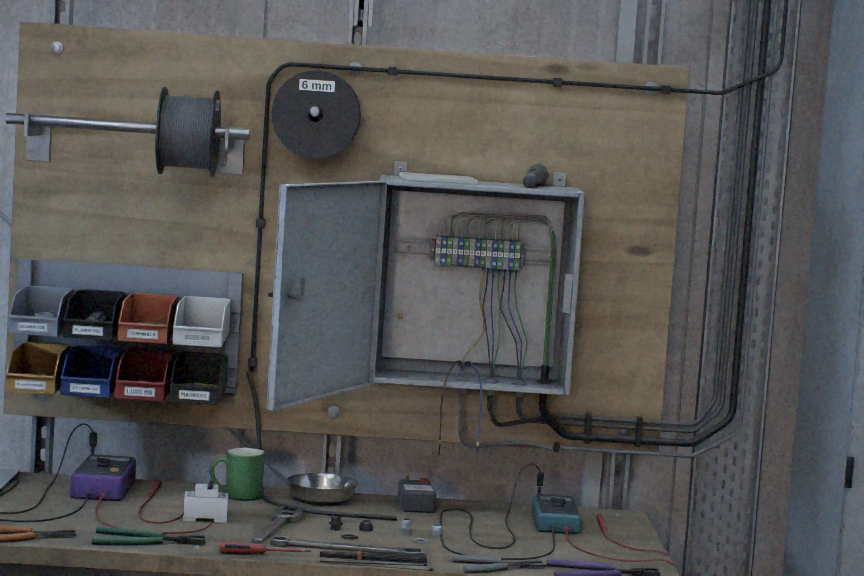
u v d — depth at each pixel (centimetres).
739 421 409.0
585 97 399.5
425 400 406.2
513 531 380.6
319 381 363.5
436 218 400.0
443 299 401.9
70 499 382.7
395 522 381.5
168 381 392.8
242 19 422.6
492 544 368.5
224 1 422.2
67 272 401.9
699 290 430.3
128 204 401.0
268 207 401.3
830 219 391.2
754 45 400.2
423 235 400.4
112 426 432.3
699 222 428.6
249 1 422.2
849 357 366.8
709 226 428.7
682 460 434.5
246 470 390.7
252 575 344.9
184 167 388.5
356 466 433.9
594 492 422.9
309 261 354.5
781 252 429.5
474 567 345.6
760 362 411.6
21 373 399.9
